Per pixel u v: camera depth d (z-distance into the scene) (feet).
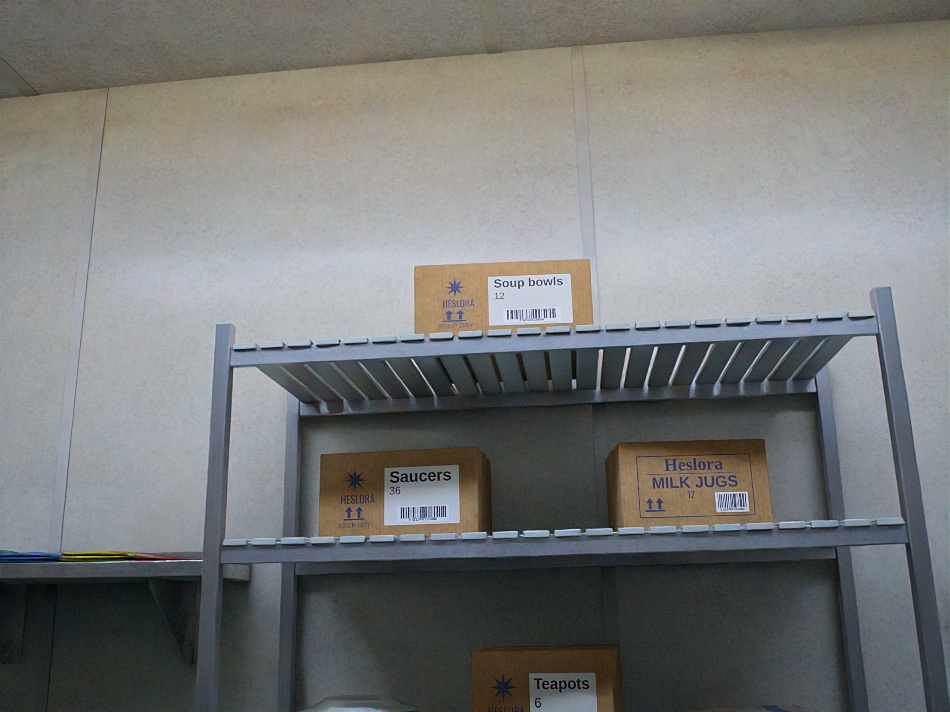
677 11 6.796
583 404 6.412
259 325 6.853
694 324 4.952
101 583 6.449
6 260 7.259
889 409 4.728
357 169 7.119
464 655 6.041
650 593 6.016
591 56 7.161
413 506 5.403
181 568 5.547
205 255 7.065
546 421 6.409
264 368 5.600
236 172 7.235
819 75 6.898
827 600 5.878
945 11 6.810
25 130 7.582
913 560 4.481
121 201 7.284
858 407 6.191
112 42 6.999
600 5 6.715
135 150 7.400
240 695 6.131
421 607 6.158
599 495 6.217
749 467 5.168
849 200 6.600
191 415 6.718
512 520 6.248
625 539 4.685
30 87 7.539
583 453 6.319
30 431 6.830
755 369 5.869
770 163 6.747
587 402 6.288
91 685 6.259
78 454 6.736
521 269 5.379
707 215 6.691
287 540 4.864
